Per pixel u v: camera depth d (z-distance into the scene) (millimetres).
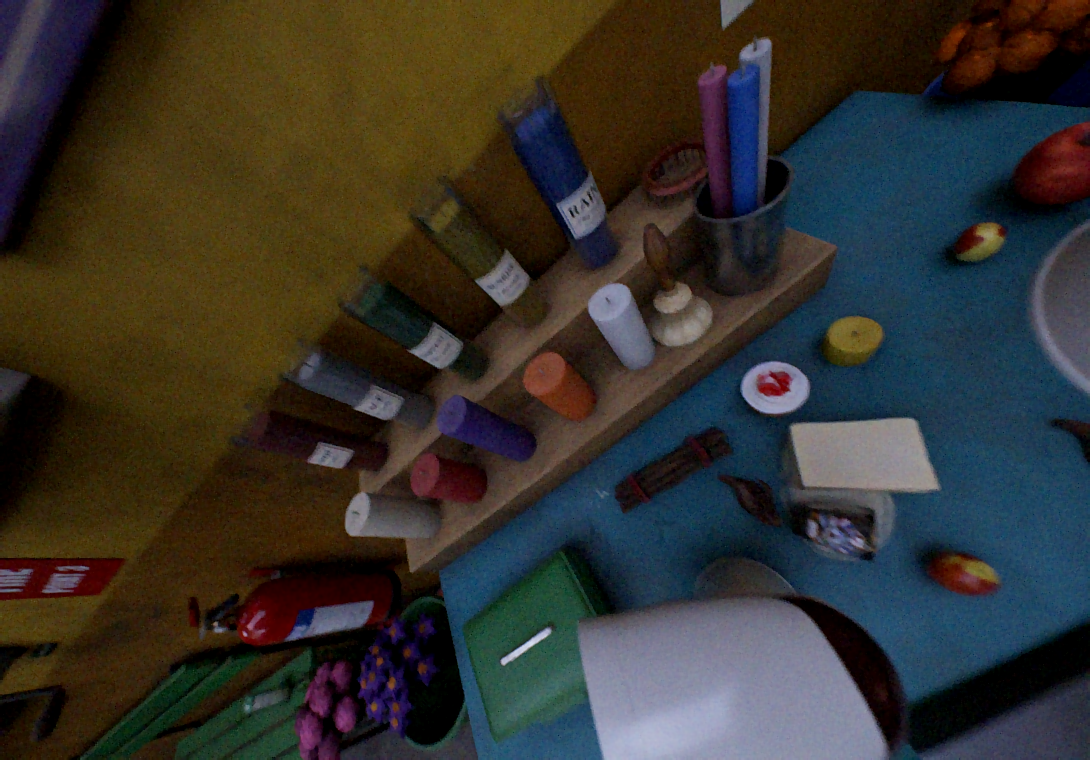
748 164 246
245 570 713
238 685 1325
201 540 581
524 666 340
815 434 308
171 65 214
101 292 283
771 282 354
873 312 342
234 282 326
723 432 384
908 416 294
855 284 363
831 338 328
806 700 121
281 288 349
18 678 648
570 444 420
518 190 381
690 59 350
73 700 825
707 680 132
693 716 126
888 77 473
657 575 363
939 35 453
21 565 448
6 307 260
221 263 310
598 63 320
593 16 291
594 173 403
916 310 321
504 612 379
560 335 415
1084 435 225
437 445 473
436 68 275
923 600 245
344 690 473
